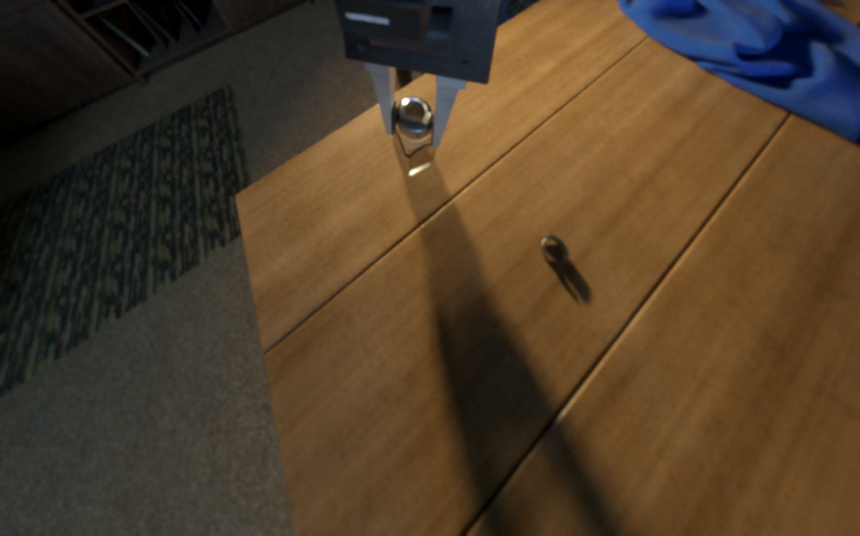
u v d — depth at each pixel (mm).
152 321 832
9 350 827
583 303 252
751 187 291
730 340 227
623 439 204
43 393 761
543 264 272
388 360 244
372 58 250
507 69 425
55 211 1085
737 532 177
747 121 334
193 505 615
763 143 316
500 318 252
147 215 1031
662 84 378
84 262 955
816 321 228
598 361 232
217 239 950
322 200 336
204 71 1487
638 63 403
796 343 222
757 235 267
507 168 333
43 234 1034
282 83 1365
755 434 198
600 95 379
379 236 305
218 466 645
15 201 1133
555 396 220
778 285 244
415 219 311
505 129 365
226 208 1012
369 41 244
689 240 271
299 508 202
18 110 1219
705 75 378
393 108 296
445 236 297
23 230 1053
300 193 345
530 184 319
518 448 207
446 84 243
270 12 1600
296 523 198
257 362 748
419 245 295
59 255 980
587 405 215
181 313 836
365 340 254
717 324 234
